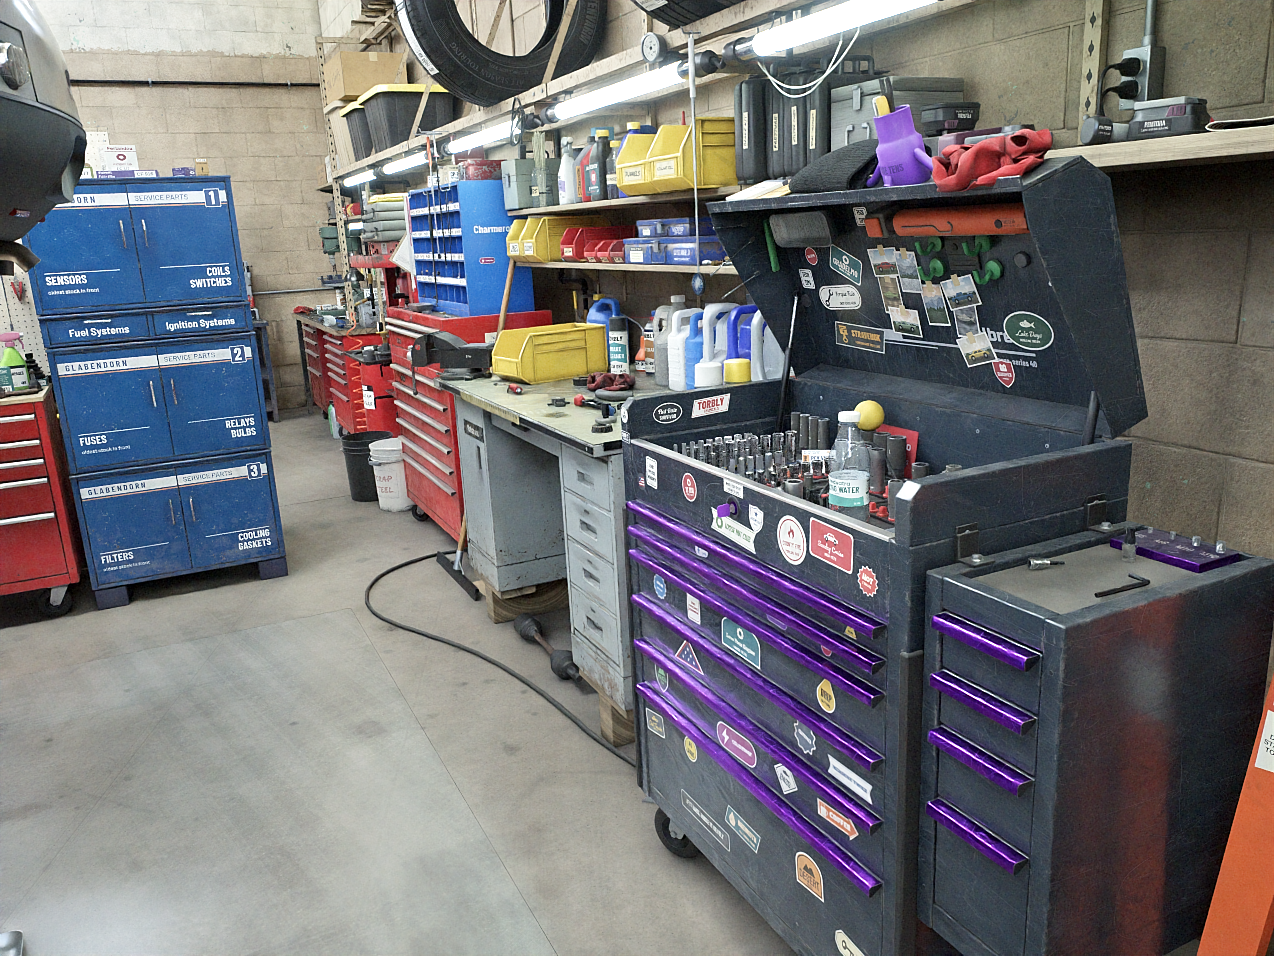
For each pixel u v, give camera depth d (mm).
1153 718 1259
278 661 3594
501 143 4791
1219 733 1334
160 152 8250
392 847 2460
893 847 1480
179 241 4040
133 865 2441
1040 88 2038
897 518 1354
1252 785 1276
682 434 2159
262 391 4303
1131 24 1837
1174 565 1349
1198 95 1744
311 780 2786
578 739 2937
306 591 4304
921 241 1801
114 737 3091
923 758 1415
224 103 8385
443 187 4289
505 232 4212
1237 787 1382
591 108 2957
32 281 3843
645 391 3235
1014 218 1515
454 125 4126
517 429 3233
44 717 3249
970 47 2190
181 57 8177
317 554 4808
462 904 2238
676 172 2619
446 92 5287
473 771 2790
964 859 1374
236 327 4203
